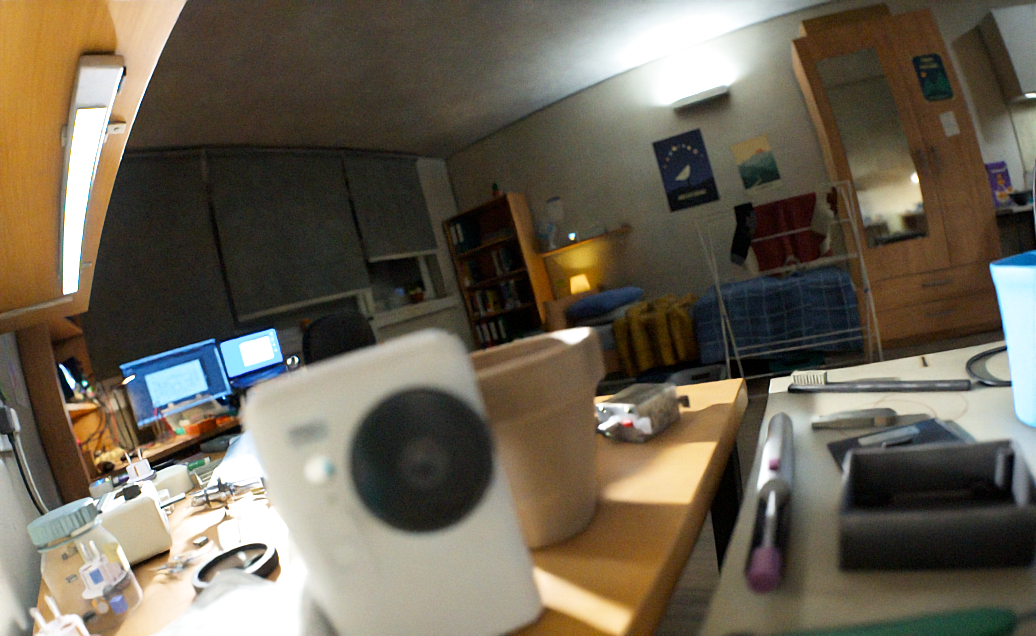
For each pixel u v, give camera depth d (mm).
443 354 154
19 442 438
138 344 2065
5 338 664
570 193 3965
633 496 258
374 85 2626
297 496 133
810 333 2304
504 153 4201
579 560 209
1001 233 2165
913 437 228
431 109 3283
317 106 2619
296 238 3060
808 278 2539
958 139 1823
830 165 2534
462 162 4477
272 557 268
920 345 2279
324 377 140
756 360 3188
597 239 3870
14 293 430
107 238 1932
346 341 1924
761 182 3102
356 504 141
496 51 2650
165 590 250
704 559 1262
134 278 2072
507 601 162
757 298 2457
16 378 714
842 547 158
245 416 132
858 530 152
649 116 3411
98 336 1865
